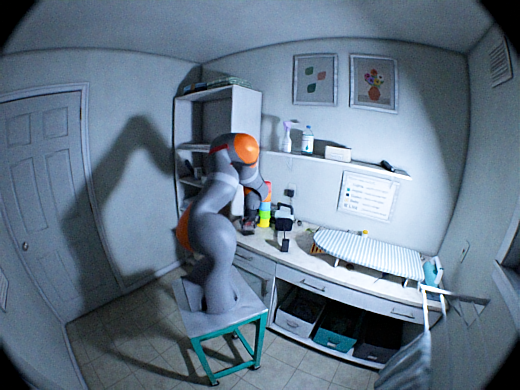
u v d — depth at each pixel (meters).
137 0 0.505
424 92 0.811
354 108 1.142
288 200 1.645
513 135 0.258
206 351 1.196
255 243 1.256
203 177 1.698
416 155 0.974
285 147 1.382
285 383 0.950
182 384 0.866
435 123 0.830
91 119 1.067
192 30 1.002
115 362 0.854
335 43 1.041
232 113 1.286
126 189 1.511
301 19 0.857
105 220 1.371
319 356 1.164
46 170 0.838
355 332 1.177
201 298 0.740
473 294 0.405
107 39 0.792
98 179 1.255
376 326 1.268
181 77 1.655
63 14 0.310
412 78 0.828
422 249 1.059
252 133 1.530
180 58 1.541
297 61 1.238
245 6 0.747
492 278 0.314
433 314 0.610
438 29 0.450
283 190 1.648
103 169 1.278
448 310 0.556
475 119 0.579
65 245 1.038
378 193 1.192
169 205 1.973
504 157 0.340
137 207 1.645
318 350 1.223
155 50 1.235
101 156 1.235
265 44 1.314
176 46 1.241
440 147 0.851
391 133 1.042
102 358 0.833
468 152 0.705
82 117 0.989
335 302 1.495
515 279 0.189
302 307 1.533
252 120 1.488
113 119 1.236
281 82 1.385
